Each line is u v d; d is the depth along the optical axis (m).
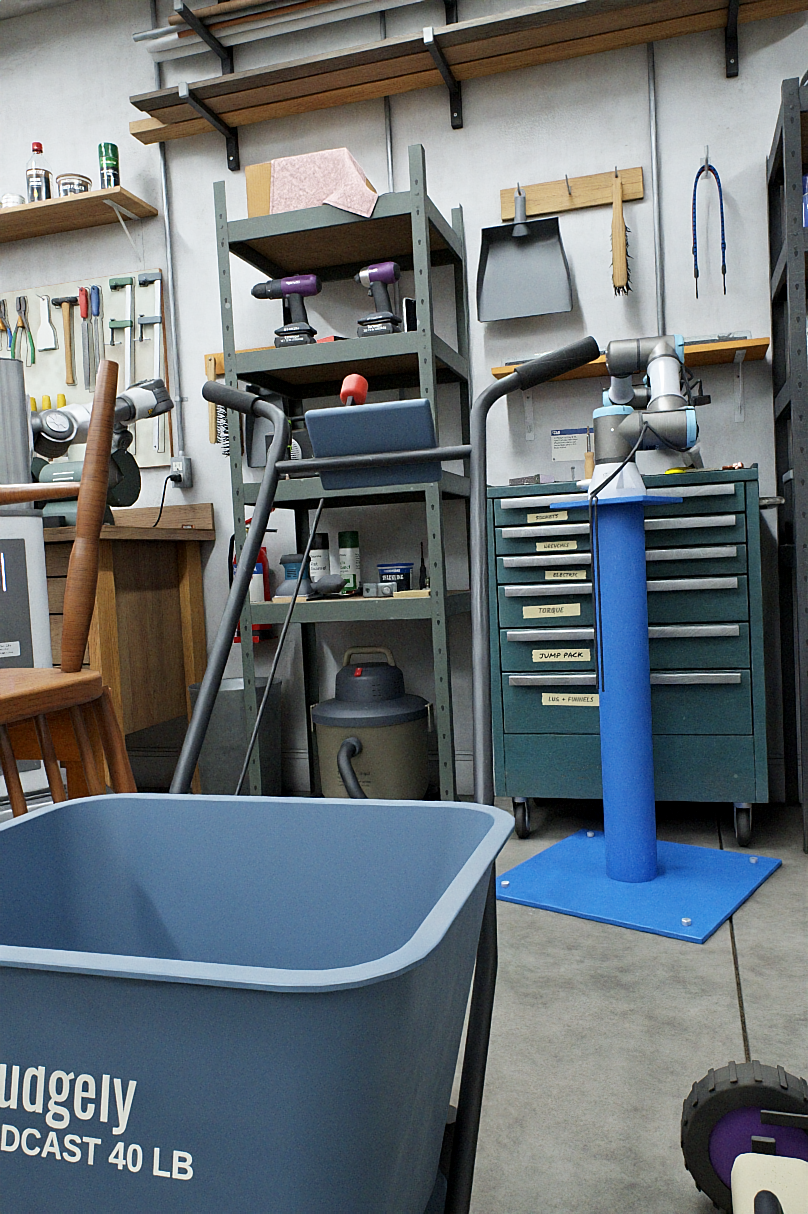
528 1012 1.516
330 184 2.502
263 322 3.037
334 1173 0.476
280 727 2.887
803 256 2.132
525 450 2.818
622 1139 1.178
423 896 0.742
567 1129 1.204
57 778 1.099
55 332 3.244
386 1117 0.488
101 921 0.806
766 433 2.620
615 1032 1.439
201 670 3.096
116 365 1.236
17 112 3.252
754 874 2.060
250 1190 0.484
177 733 3.227
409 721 2.599
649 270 2.682
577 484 2.107
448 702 2.425
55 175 3.225
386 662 2.756
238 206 3.036
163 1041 0.475
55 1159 0.519
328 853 0.770
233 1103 0.472
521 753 2.394
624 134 2.678
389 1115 0.489
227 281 2.528
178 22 2.813
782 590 2.618
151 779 3.253
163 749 3.240
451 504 2.895
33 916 0.750
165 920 0.804
